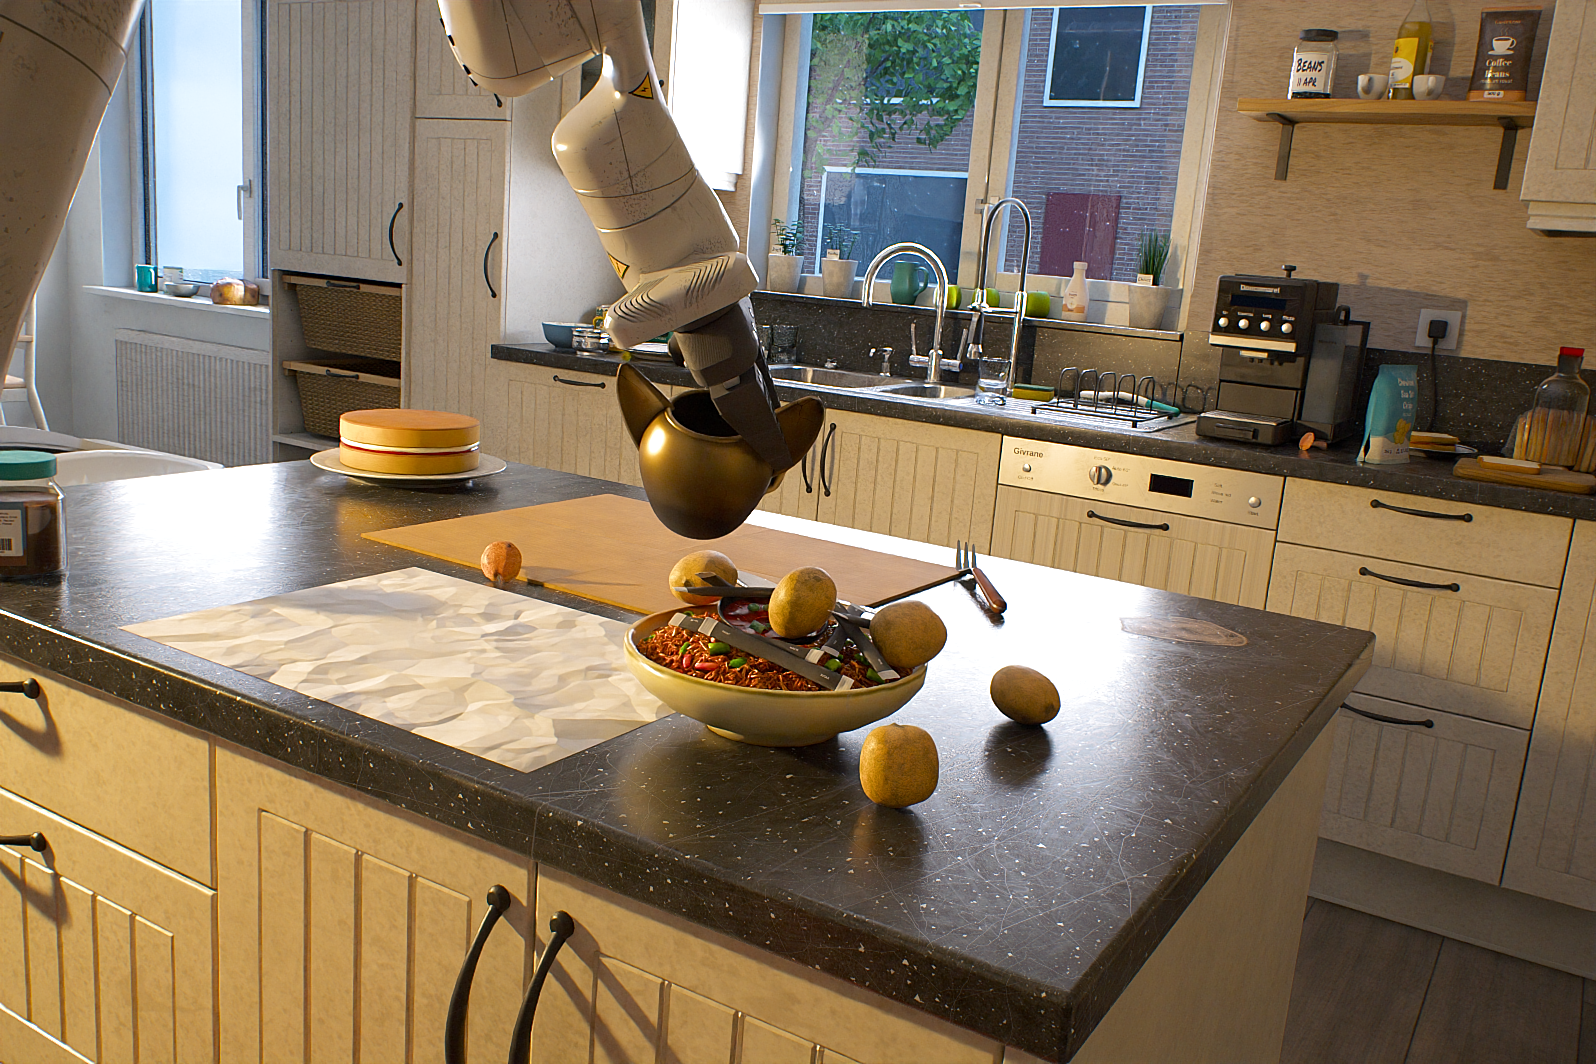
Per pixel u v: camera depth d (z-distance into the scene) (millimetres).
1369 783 2656
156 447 5420
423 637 1070
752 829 768
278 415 4252
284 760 897
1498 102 2723
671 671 851
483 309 3728
